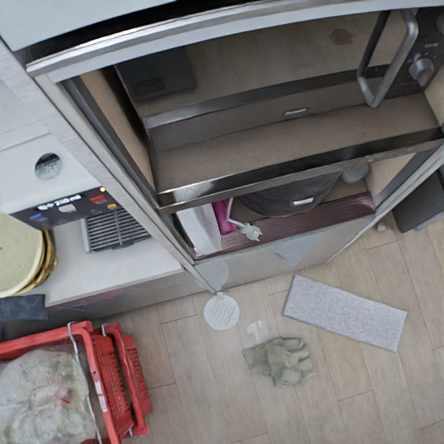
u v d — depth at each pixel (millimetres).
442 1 274
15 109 637
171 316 1821
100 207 695
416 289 1839
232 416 1707
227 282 1605
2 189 598
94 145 361
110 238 985
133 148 512
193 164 630
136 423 1471
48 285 989
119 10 216
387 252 1885
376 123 646
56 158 604
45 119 294
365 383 1735
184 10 245
